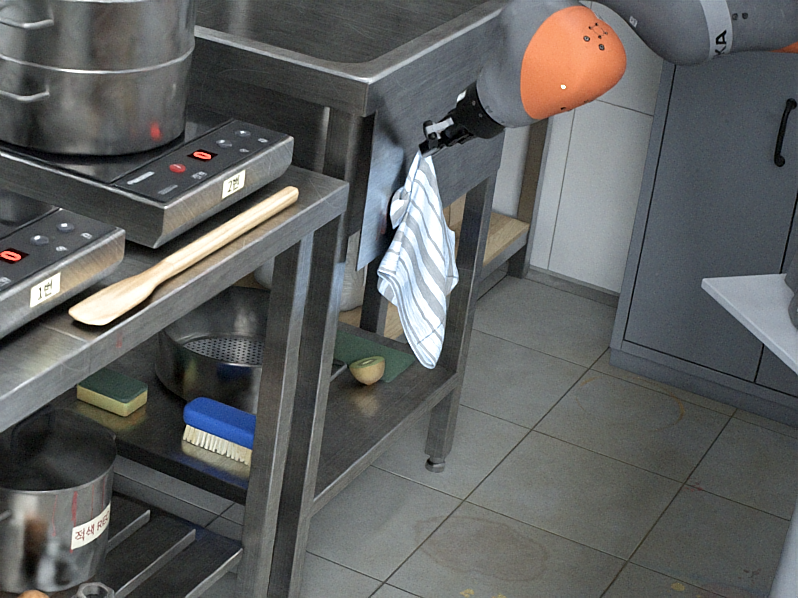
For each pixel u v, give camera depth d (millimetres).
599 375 3441
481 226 2883
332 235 2406
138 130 2162
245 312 3036
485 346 3524
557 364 3472
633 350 3433
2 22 2072
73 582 2417
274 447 2457
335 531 2901
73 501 2357
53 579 2398
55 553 2381
